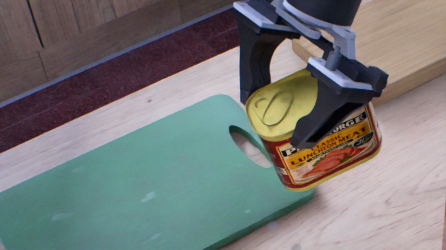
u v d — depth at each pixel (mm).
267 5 727
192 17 2429
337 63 661
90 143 989
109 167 947
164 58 2345
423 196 926
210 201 911
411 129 994
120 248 871
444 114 1010
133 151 963
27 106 2226
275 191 919
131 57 2349
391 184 938
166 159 953
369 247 882
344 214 911
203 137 975
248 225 889
